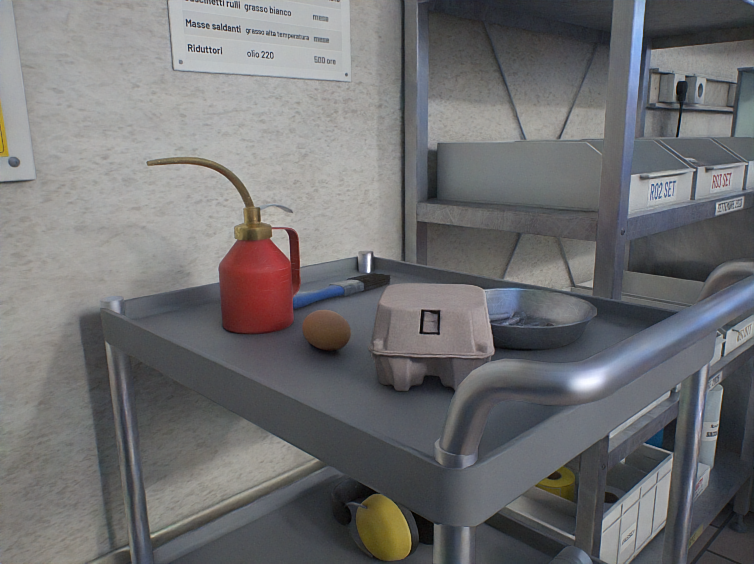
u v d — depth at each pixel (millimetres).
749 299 469
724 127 2181
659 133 1818
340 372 556
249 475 973
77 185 729
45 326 729
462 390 339
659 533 1314
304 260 980
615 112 812
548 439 406
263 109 885
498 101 1261
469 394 335
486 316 497
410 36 1031
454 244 1236
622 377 327
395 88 1057
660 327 379
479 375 332
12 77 655
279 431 470
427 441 429
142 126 770
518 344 599
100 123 735
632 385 489
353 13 969
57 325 738
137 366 816
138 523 756
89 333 766
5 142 639
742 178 1220
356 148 1018
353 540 853
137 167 774
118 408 720
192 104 811
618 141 816
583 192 930
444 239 1212
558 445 417
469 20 1160
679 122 1749
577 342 628
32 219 701
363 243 1063
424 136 1072
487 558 814
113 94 740
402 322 492
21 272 702
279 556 822
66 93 705
